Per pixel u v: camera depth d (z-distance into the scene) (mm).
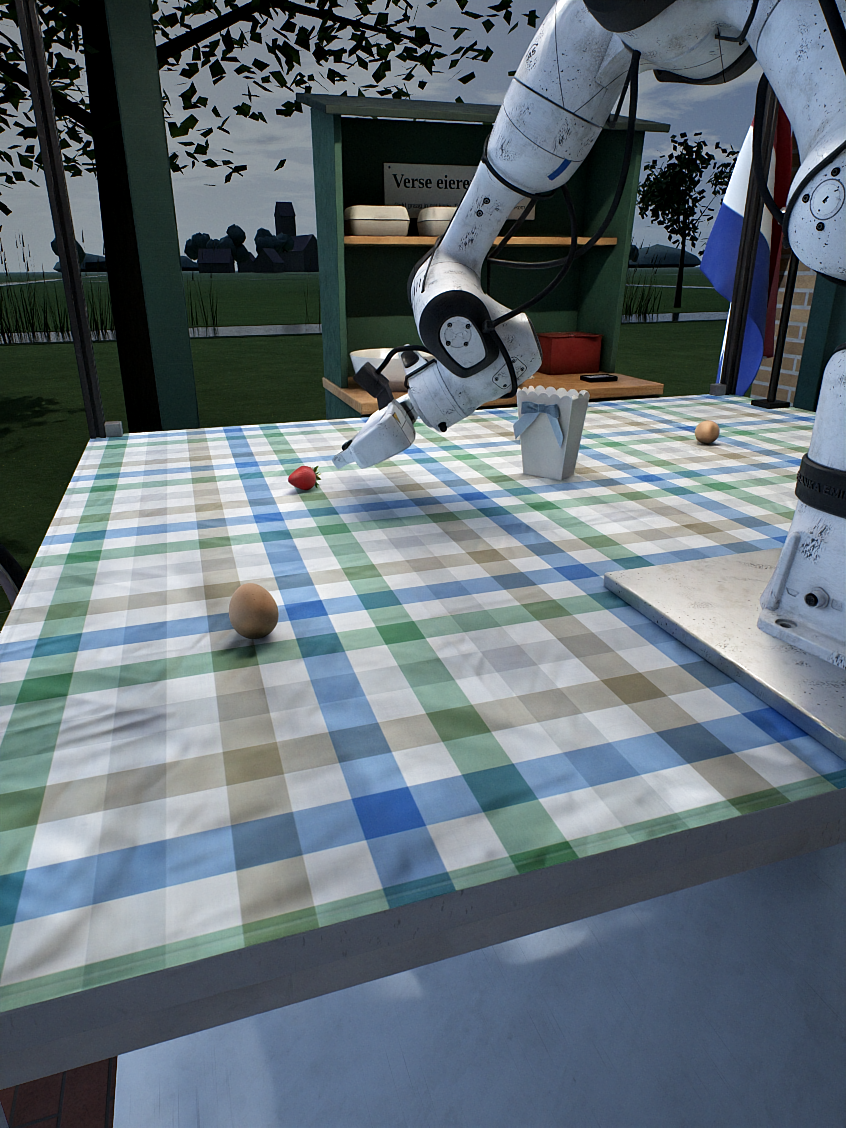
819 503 591
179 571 794
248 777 471
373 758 488
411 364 998
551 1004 963
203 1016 373
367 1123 830
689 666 598
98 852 411
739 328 1796
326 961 373
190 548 859
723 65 698
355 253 1933
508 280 2088
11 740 510
